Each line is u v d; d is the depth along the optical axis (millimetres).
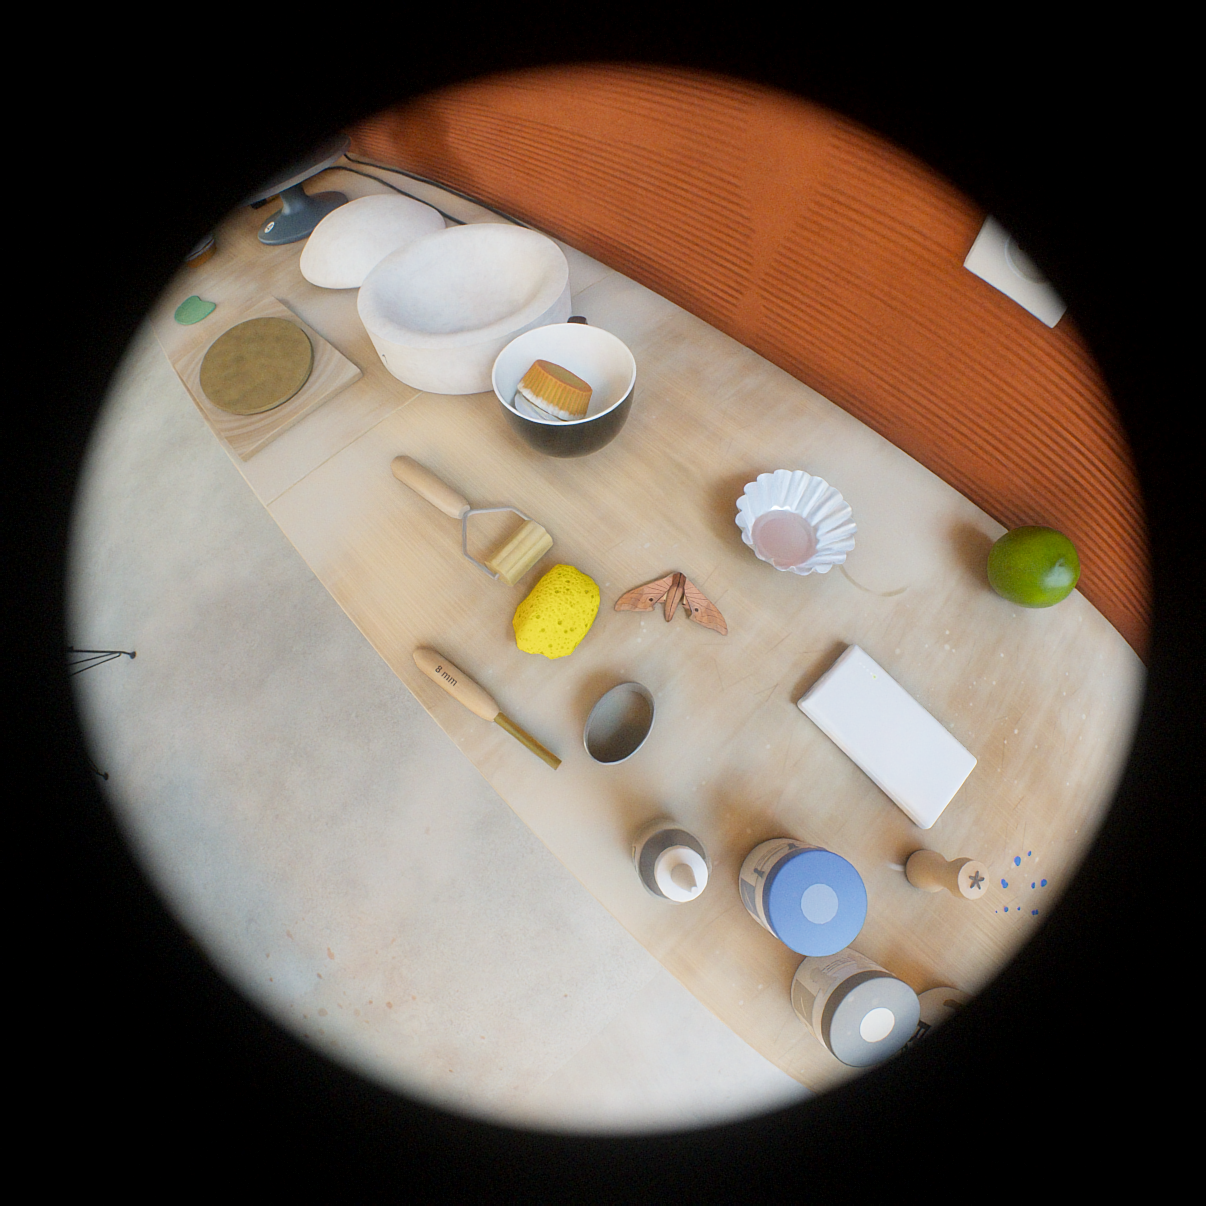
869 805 325
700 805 327
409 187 650
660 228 464
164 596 1363
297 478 434
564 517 415
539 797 329
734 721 349
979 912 292
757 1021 273
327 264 502
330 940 1021
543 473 433
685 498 422
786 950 290
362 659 1290
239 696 1246
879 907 298
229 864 1077
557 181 506
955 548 404
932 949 285
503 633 375
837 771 334
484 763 338
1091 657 363
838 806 325
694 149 372
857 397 446
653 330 506
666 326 508
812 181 327
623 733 346
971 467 404
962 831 315
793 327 442
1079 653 365
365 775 1173
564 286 444
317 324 521
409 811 1141
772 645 371
